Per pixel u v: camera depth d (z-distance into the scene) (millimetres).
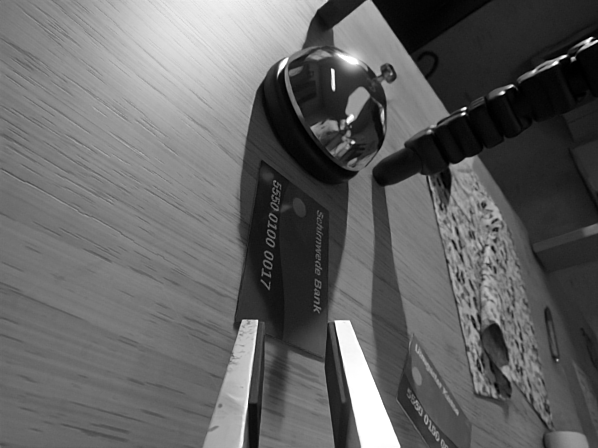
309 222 203
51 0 133
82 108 127
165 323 122
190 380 121
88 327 104
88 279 109
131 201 129
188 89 171
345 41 368
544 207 1579
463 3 1856
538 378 450
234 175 173
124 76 146
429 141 259
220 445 73
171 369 117
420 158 269
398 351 226
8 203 100
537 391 426
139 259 123
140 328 115
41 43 124
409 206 332
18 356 90
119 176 128
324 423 158
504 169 1817
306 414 153
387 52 481
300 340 164
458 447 237
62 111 121
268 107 209
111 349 106
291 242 185
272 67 220
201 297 136
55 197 110
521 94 230
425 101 544
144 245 126
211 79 186
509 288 505
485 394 302
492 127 240
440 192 419
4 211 99
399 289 257
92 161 123
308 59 205
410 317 254
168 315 123
